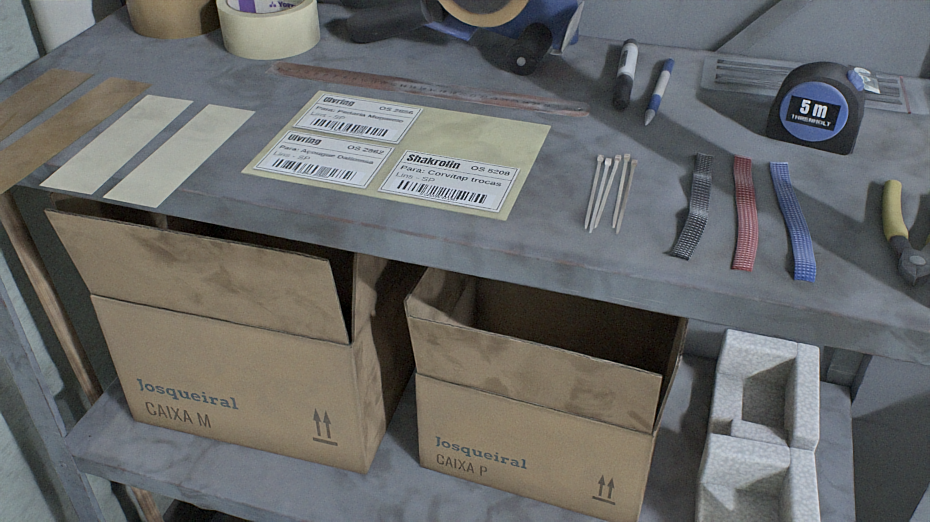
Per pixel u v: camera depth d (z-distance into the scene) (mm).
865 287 598
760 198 683
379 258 885
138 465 1002
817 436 931
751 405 1034
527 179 706
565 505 947
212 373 955
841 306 582
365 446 965
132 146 746
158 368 975
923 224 655
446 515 947
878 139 753
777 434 963
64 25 1016
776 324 597
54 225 849
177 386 985
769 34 883
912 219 660
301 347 885
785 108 728
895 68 865
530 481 945
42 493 1252
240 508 967
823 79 703
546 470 926
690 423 1048
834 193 688
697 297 603
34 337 1176
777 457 908
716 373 1078
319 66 868
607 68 863
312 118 780
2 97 819
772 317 594
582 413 852
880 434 1148
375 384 963
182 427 1031
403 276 1007
